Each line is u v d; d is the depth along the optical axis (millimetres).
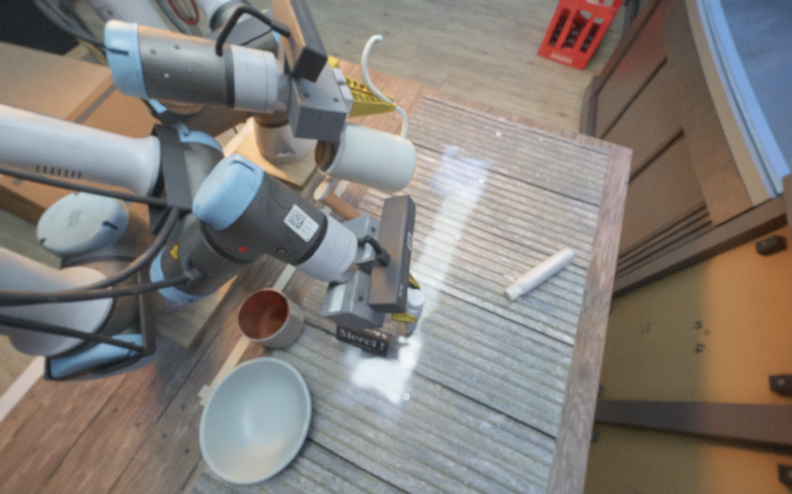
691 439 633
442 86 1846
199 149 340
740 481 525
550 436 475
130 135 1216
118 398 491
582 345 535
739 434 523
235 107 342
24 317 264
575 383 509
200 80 304
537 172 693
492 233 625
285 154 657
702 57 859
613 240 623
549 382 507
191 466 454
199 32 1767
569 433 478
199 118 497
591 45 1794
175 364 514
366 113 420
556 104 1791
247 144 696
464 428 478
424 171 690
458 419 483
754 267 636
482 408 490
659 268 864
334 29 2074
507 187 674
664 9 1103
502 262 598
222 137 1653
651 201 1015
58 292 191
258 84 329
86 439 467
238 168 241
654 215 992
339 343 530
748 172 677
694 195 856
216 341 530
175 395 494
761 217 626
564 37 1830
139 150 298
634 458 752
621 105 1327
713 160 763
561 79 1885
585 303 567
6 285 246
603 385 965
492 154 714
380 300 281
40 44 1533
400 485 446
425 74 1890
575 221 640
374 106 417
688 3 974
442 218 639
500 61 1952
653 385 777
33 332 280
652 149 1054
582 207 655
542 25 2122
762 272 617
